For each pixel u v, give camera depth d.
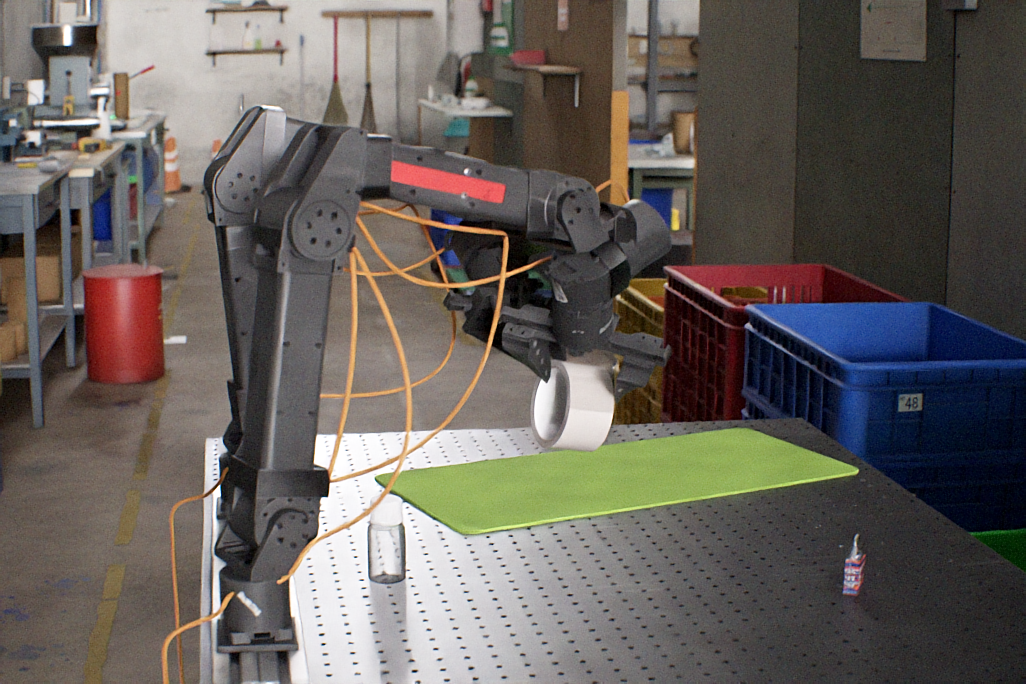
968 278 3.252
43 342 5.642
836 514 1.890
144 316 5.955
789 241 4.399
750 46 4.674
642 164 6.649
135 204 9.971
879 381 2.661
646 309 4.155
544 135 8.130
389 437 2.242
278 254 1.304
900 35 3.539
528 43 8.528
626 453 2.153
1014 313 3.044
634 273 1.506
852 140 3.887
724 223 5.020
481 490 1.976
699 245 5.318
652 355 1.550
